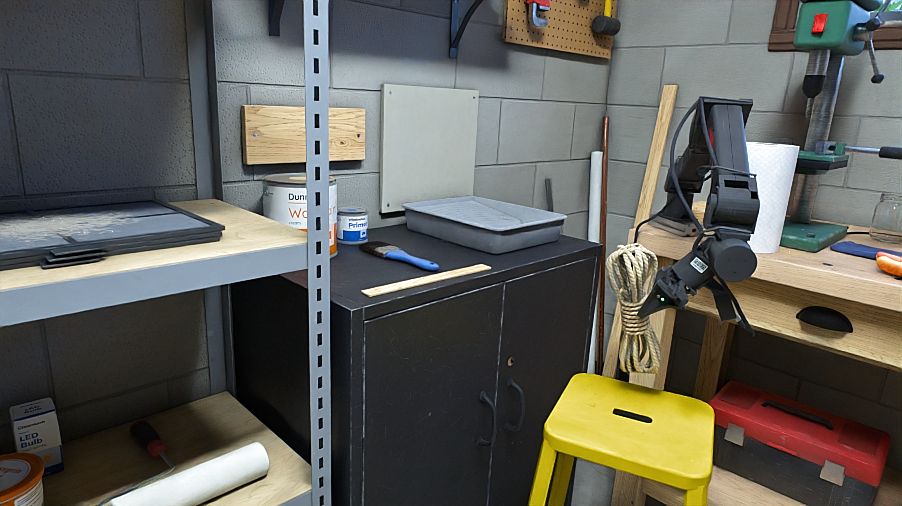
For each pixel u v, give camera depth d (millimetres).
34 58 913
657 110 1988
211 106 1112
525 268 1213
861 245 1329
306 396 1057
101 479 970
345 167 1374
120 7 980
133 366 1127
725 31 1794
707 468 895
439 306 1048
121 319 1092
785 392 1827
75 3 935
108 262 713
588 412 1041
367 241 1332
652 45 1966
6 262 661
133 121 1032
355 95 1350
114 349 1095
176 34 1051
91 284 665
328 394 948
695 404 1089
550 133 1921
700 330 1995
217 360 1246
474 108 1617
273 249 820
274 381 1146
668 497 1530
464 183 1656
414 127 1477
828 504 1392
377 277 1074
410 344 1016
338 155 1327
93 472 986
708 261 946
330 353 971
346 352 934
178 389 1202
